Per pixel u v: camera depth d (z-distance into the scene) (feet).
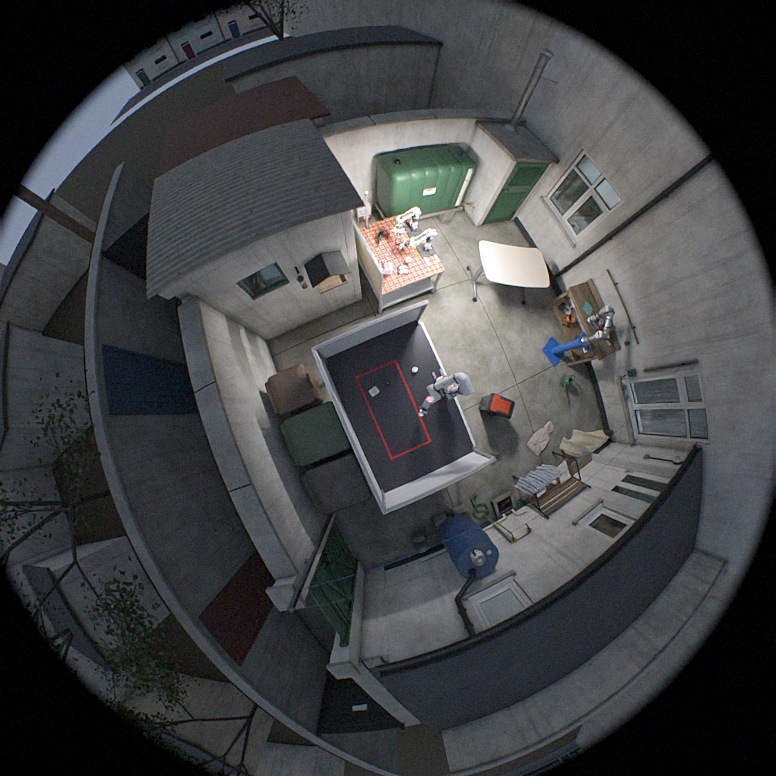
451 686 4.716
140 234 7.192
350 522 12.231
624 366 9.652
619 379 10.045
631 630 4.367
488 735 3.398
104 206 6.372
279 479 8.179
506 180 9.059
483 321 12.816
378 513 12.263
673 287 5.219
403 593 9.262
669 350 6.470
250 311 9.169
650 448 8.588
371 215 13.174
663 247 4.885
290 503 8.135
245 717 5.783
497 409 10.901
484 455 8.473
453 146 8.613
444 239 13.091
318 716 6.349
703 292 3.804
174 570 6.284
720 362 3.778
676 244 4.195
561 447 7.197
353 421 9.634
